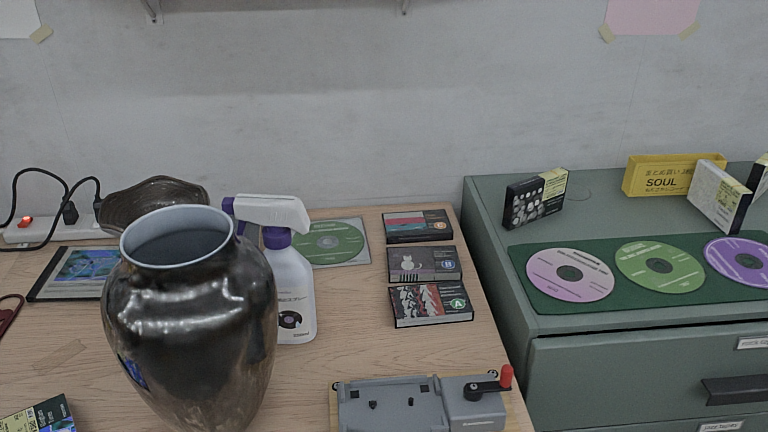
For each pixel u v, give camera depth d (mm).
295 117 982
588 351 754
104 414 705
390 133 1015
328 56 932
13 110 928
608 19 944
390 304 848
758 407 855
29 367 764
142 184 755
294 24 900
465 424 656
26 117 936
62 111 937
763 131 1089
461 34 934
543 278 824
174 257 679
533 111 1020
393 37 926
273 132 992
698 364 789
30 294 863
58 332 815
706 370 798
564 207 979
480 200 996
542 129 1041
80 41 882
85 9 859
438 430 644
